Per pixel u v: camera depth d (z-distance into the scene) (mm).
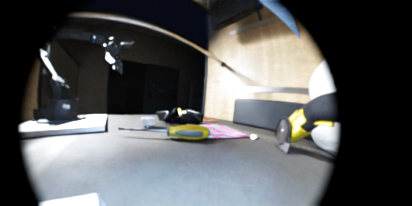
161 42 2738
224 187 78
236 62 780
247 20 543
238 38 691
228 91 911
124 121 416
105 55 1947
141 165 107
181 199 65
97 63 1891
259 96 657
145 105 2954
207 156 144
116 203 52
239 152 160
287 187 60
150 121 309
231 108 903
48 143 96
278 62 465
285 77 450
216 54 961
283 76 461
